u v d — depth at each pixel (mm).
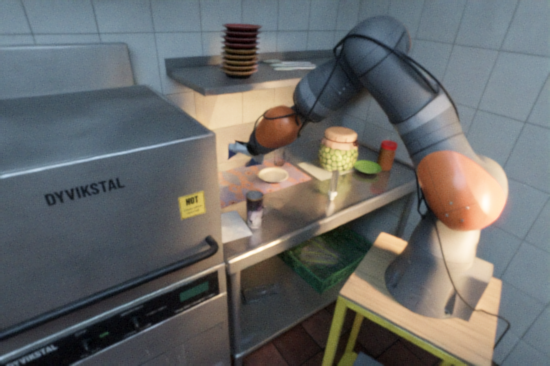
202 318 1143
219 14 1364
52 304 776
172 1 1236
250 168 1669
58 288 766
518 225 1430
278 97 1755
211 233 979
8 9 984
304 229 1226
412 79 696
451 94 1514
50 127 813
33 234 676
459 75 1461
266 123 996
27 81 1033
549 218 1325
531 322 1498
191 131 831
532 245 1406
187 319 1098
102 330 897
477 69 1393
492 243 1548
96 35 1145
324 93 839
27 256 689
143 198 790
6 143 718
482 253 1603
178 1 1248
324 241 2158
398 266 936
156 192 804
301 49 1695
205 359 1277
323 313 1940
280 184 1542
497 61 1323
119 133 798
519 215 1416
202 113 1527
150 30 1239
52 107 951
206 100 1508
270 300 1714
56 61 1053
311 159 1803
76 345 868
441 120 709
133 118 897
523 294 1493
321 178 1616
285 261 1955
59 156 674
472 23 1359
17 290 711
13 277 692
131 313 931
